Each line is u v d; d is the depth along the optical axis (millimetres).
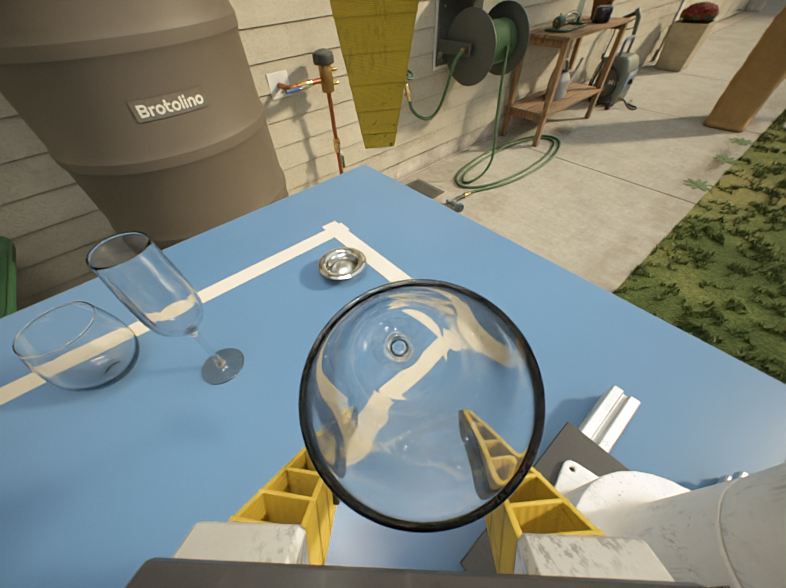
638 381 395
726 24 5409
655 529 169
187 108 706
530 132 2717
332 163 1807
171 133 714
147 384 424
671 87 3339
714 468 328
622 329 448
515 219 1872
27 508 332
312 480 91
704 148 2371
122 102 643
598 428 332
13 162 1029
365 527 307
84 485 344
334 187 761
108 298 539
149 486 340
